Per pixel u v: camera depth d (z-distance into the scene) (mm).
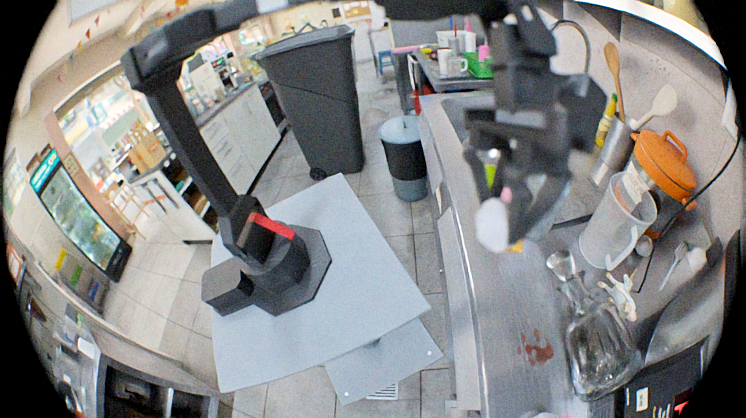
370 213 1597
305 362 291
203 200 1502
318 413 735
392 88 3395
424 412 684
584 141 90
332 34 1108
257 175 2293
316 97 1416
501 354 254
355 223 483
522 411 178
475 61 930
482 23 148
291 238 376
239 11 115
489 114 211
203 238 1596
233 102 1811
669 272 174
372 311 341
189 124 211
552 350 227
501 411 190
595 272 282
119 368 259
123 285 1484
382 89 3444
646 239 233
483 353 264
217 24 118
